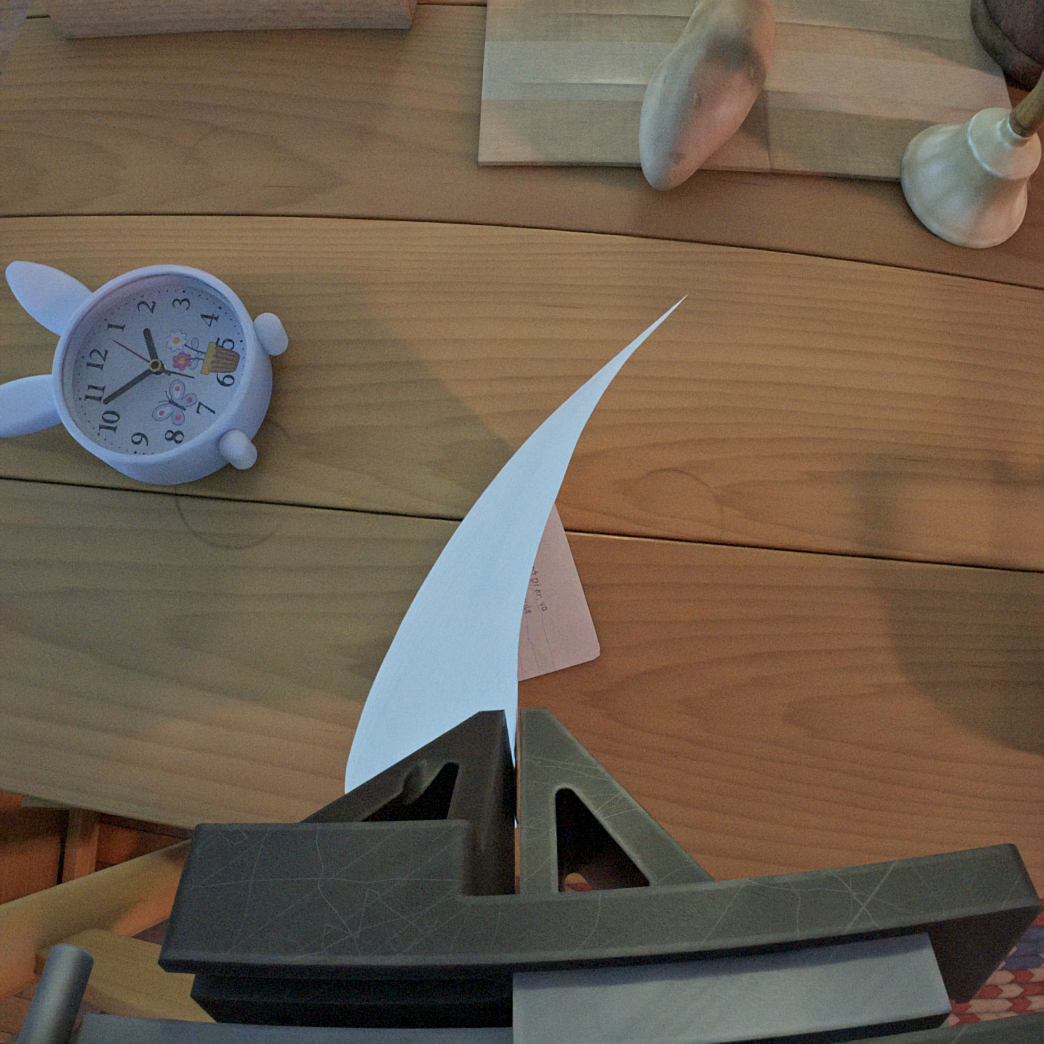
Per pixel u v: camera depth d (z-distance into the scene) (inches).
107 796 15.28
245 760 15.42
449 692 8.41
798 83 18.39
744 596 15.93
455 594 10.23
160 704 15.68
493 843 3.92
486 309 17.38
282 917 3.01
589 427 16.75
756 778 15.16
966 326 17.11
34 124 18.98
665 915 2.92
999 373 16.86
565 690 15.61
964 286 17.33
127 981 9.94
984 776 15.01
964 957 3.00
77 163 18.62
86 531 16.50
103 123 18.88
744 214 17.79
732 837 14.92
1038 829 14.73
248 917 3.02
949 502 16.25
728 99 16.25
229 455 15.41
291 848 3.26
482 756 4.47
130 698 15.72
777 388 16.86
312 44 19.19
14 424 15.50
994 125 15.42
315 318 17.43
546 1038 2.67
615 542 16.22
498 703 5.99
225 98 18.89
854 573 15.97
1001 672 15.45
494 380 17.02
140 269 15.74
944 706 15.34
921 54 18.61
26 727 15.61
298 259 17.77
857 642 15.67
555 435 10.82
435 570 13.00
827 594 15.90
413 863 3.18
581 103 18.32
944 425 16.61
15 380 15.78
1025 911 2.77
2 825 33.21
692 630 15.81
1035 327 17.09
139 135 18.73
